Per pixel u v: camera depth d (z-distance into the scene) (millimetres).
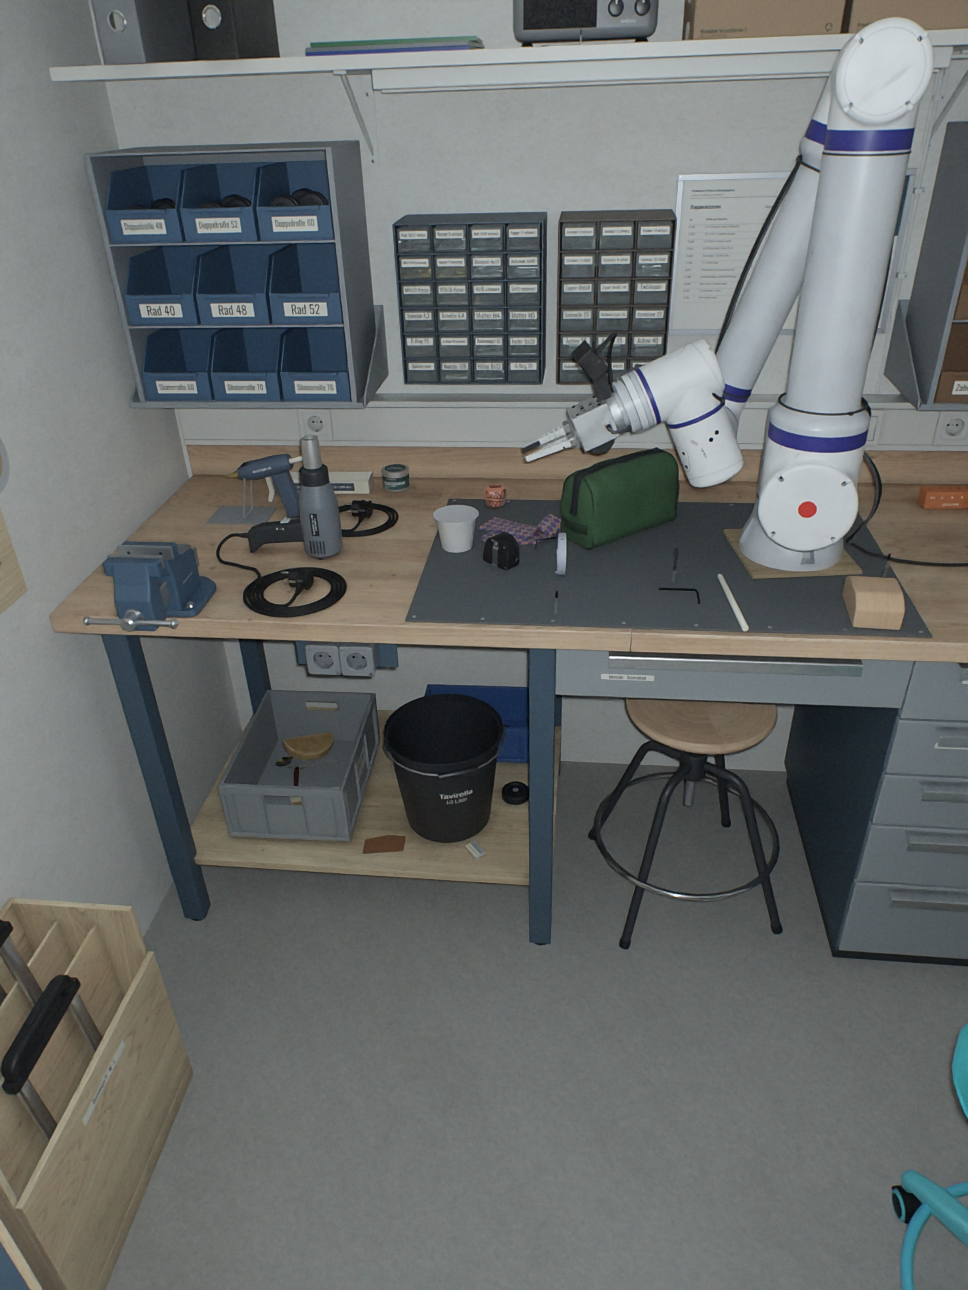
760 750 2619
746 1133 1746
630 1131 1756
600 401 1545
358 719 2462
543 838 1953
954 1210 1504
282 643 2612
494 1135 1758
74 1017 1551
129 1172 1623
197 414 2197
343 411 2151
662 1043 1914
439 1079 1861
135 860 2148
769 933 2150
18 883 1697
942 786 1718
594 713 2617
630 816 2507
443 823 2125
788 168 1843
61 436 1786
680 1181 1674
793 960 2083
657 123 1828
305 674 2662
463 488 2201
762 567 1768
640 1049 1904
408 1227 1621
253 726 2323
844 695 1655
